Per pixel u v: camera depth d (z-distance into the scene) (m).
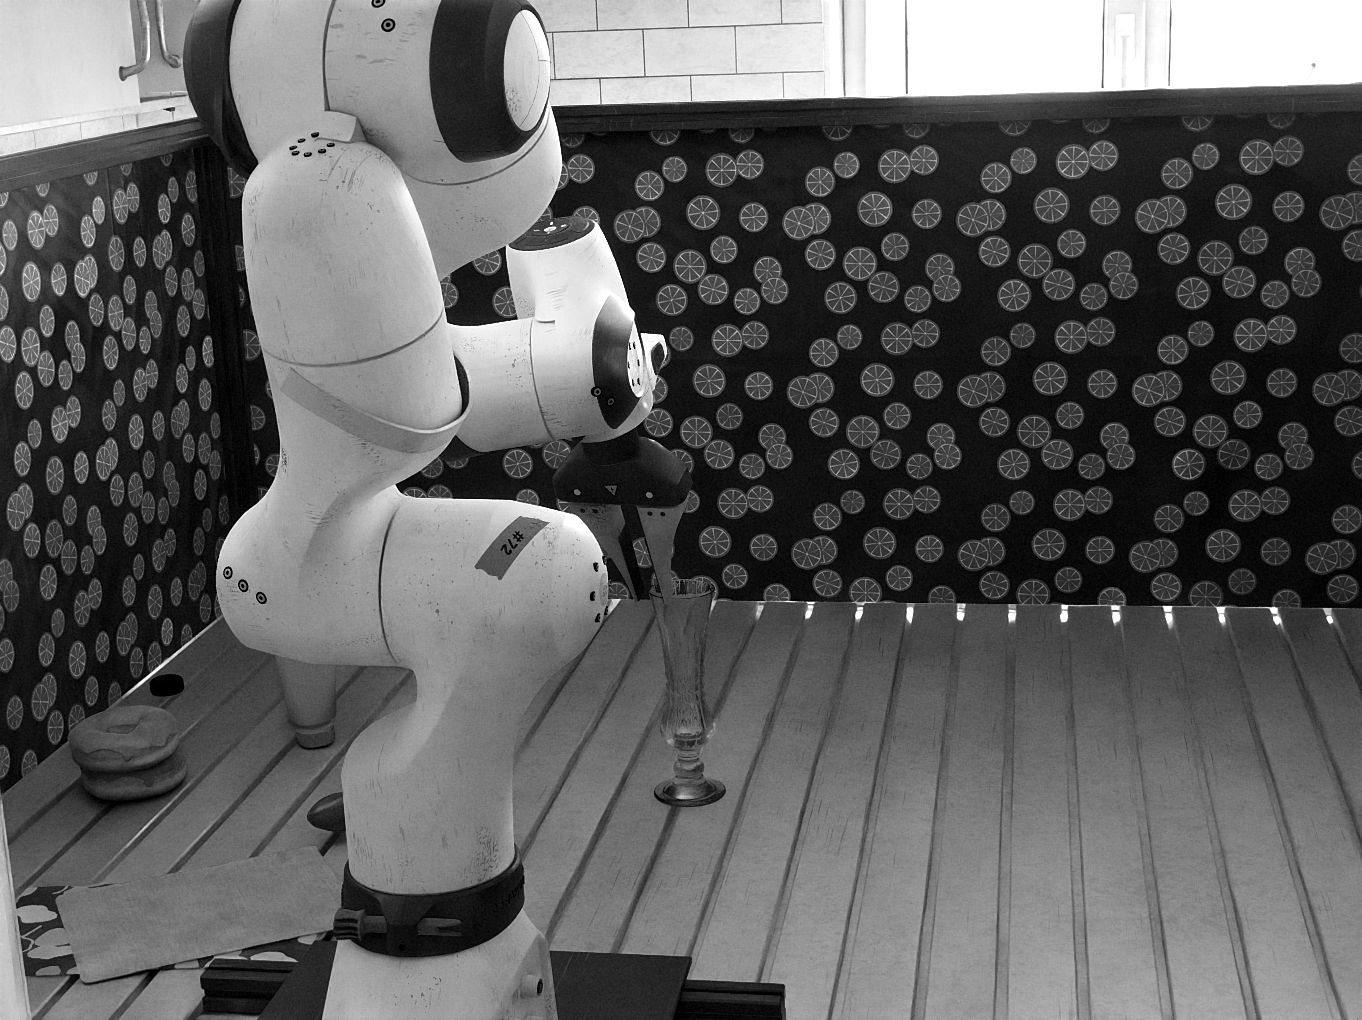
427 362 1.185
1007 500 2.380
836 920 1.637
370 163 1.138
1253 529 2.341
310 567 1.249
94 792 1.931
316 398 1.172
